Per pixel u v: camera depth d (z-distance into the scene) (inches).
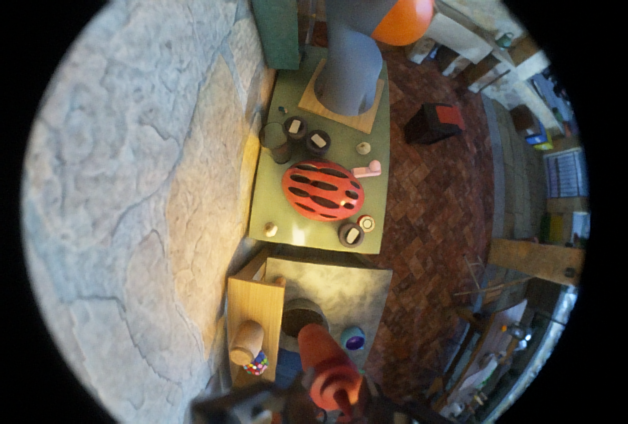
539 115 42.20
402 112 60.35
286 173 18.85
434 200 59.73
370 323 24.65
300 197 17.73
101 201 3.78
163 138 6.57
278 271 24.79
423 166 59.93
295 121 19.68
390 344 58.72
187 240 10.03
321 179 17.32
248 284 16.07
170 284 8.25
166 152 6.99
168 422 3.83
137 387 3.37
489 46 28.25
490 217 59.66
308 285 24.76
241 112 15.50
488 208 59.74
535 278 53.14
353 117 21.87
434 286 59.16
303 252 48.37
